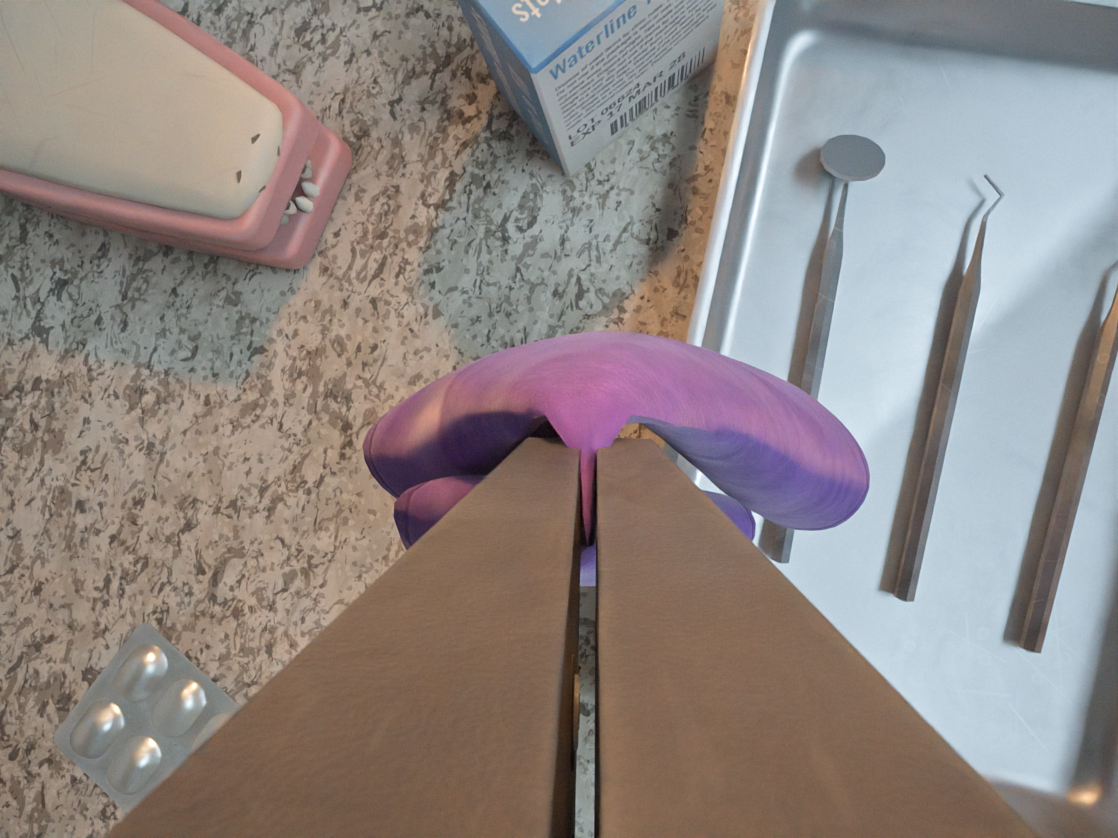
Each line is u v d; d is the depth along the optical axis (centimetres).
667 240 29.6
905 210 28.4
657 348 12.5
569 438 9.0
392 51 31.1
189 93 26.0
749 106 26.4
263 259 30.0
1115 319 26.8
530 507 6.7
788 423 16.1
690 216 29.5
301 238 29.8
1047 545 27.0
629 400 9.5
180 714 30.8
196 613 31.5
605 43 22.8
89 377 32.4
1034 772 27.4
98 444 32.2
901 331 28.3
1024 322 27.8
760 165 29.0
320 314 31.2
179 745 31.5
